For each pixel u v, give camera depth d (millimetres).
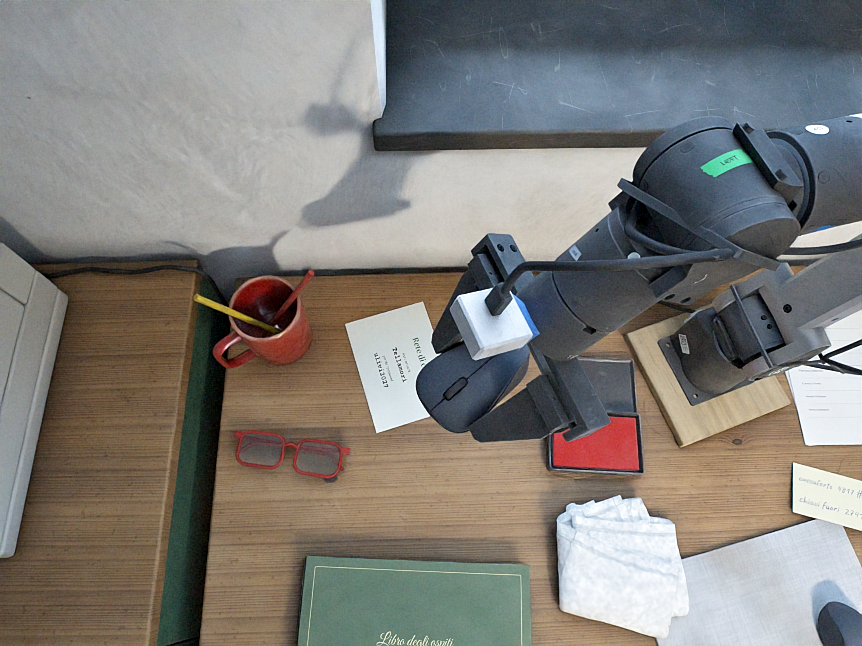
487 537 661
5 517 583
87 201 638
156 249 737
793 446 703
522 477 687
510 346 340
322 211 673
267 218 683
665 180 299
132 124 532
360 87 502
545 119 546
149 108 515
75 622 577
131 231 697
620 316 342
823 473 689
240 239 723
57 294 686
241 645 616
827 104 558
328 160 589
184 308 711
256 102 513
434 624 606
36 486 628
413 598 616
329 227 705
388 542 658
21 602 583
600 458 682
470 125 542
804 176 292
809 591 636
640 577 616
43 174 593
